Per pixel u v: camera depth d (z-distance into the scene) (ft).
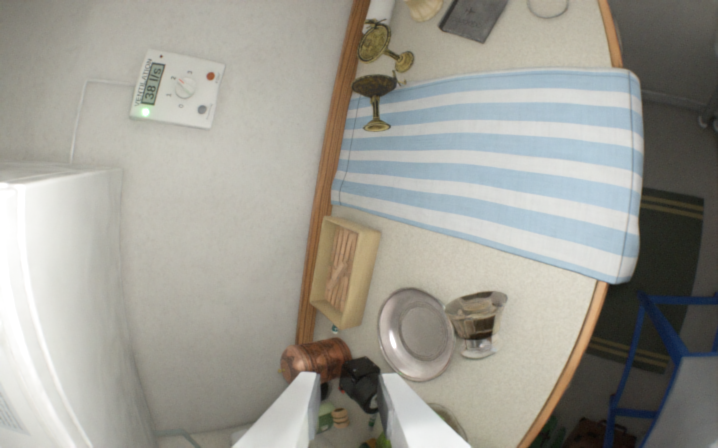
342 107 1.853
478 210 1.113
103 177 0.704
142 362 1.285
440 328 1.222
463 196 1.176
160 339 1.367
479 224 1.107
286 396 0.278
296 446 0.182
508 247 0.998
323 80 1.767
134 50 0.962
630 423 1.514
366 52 1.407
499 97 1.025
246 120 1.509
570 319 0.762
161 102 1.098
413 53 1.436
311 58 1.668
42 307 0.238
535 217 0.911
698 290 1.198
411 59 1.436
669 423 0.377
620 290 2.183
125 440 0.513
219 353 1.654
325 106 1.825
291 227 1.857
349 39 1.753
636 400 1.584
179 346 1.458
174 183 1.317
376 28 1.303
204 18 1.159
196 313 1.517
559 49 0.778
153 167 1.219
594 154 0.713
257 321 1.814
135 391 1.006
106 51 0.849
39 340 0.207
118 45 0.886
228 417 1.754
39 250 0.249
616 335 2.114
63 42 0.624
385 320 1.453
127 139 1.085
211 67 1.217
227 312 1.658
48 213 0.288
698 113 1.110
